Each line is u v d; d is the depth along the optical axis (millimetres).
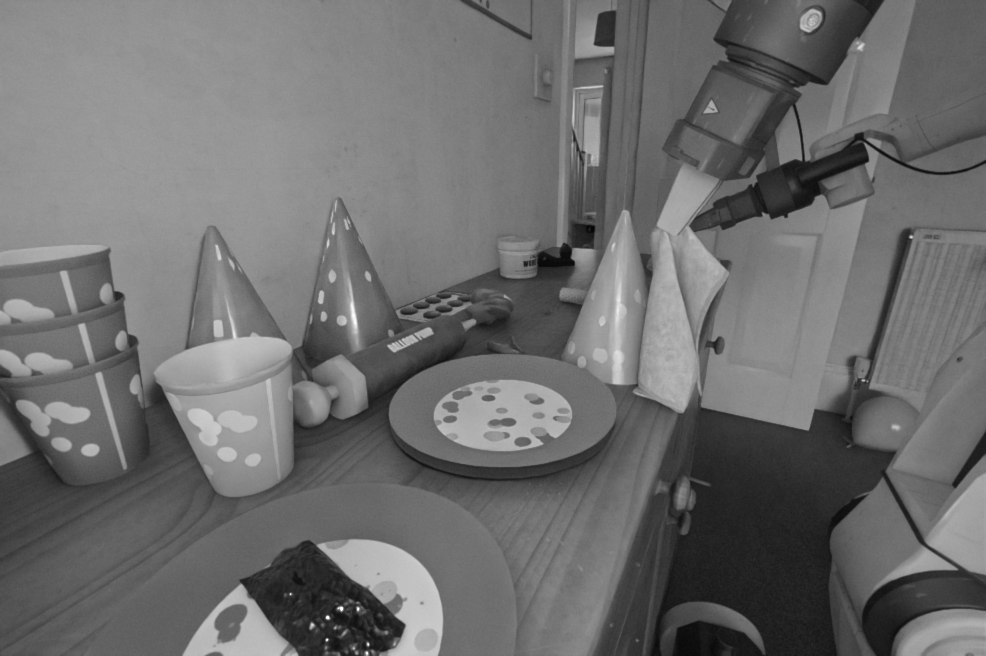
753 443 1766
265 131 479
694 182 375
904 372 1747
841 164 721
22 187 326
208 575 225
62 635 202
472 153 821
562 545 249
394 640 196
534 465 292
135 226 391
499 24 832
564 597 219
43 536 258
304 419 340
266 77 471
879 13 1366
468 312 570
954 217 1608
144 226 397
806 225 1621
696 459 1676
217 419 260
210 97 427
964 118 652
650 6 1647
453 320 484
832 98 1483
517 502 281
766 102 305
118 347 296
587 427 331
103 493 292
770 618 1085
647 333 404
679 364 387
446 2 696
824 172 735
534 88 982
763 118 315
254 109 465
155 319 416
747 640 827
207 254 350
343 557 242
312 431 360
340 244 452
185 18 399
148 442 331
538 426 346
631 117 1830
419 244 731
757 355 1838
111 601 219
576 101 6522
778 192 792
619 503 279
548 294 730
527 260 818
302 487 297
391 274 685
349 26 550
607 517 268
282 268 523
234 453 273
